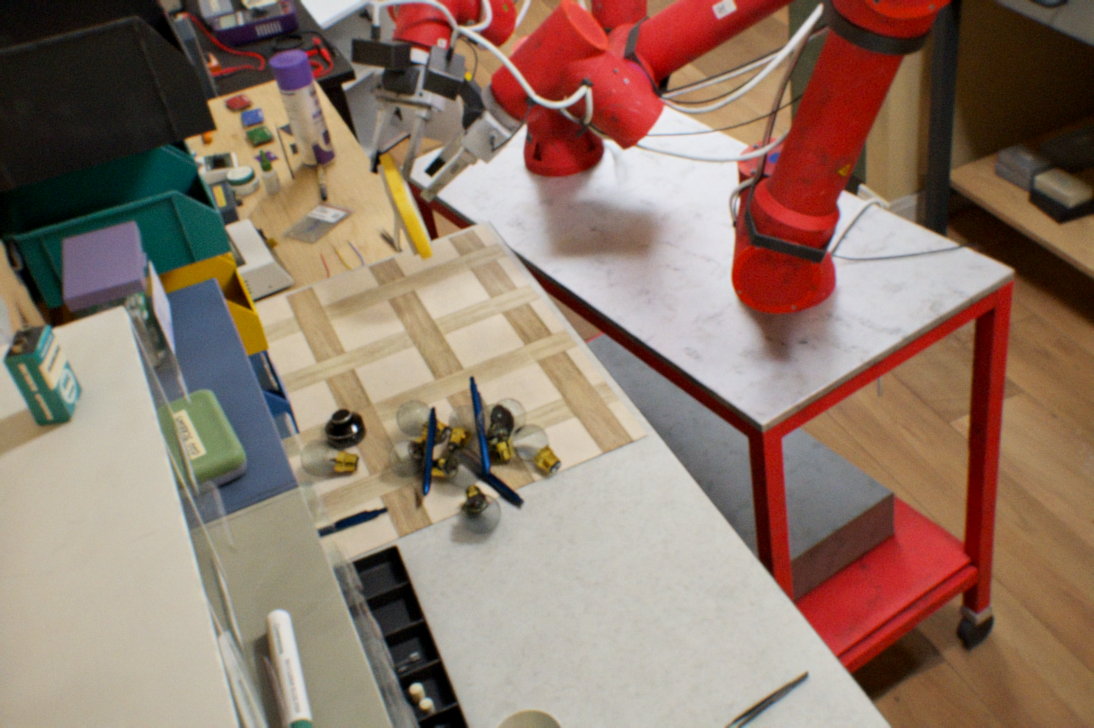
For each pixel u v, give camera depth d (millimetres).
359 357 1768
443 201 2266
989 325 1894
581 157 2250
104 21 1190
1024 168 3030
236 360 1034
